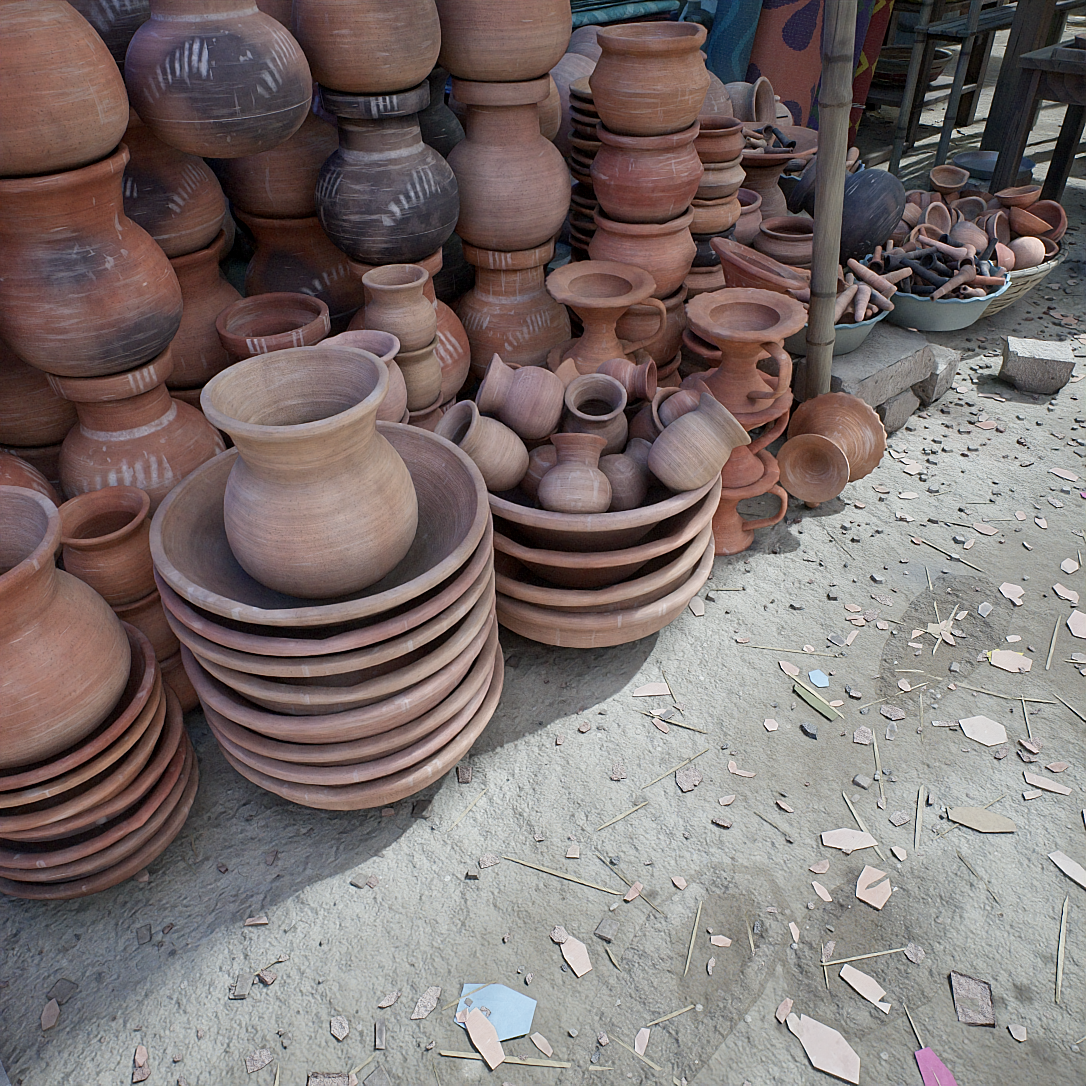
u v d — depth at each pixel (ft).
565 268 4.063
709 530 3.555
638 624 3.482
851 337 4.670
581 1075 2.451
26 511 2.503
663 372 4.562
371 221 3.587
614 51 3.724
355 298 4.393
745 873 2.926
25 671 2.354
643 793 3.183
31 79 2.490
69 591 2.523
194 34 2.852
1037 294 6.573
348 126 3.531
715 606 3.956
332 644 2.430
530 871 2.949
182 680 3.365
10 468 3.149
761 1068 2.461
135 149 3.537
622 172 3.953
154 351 3.124
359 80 3.322
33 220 2.754
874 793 3.161
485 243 4.118
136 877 2.950
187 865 2.994
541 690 3.583
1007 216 6.025
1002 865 2.930
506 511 3.123
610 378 3.383
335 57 3.257
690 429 3.106
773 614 3.907
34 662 2.368
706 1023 2.552
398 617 2.501
